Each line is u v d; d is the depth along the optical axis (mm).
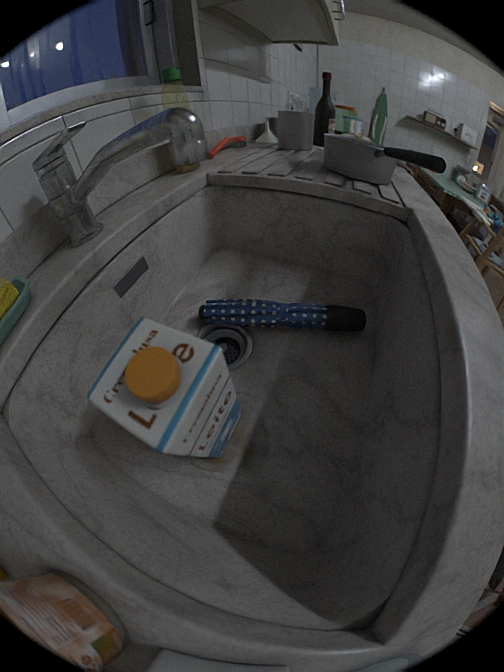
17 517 57
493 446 69
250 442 263
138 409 109
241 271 443
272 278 426
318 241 386
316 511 206
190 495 226
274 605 70
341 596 73
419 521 80
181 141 98
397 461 144
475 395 91
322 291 400
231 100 435
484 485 57
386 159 251
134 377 105
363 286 405
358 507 164
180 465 249
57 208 171
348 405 280
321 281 416
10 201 139
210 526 196
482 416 82
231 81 374
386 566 73
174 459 253
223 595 74
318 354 328
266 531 197
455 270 160
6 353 134
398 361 219
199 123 92
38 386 177
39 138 122
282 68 541
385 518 114
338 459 241
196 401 118
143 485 230
